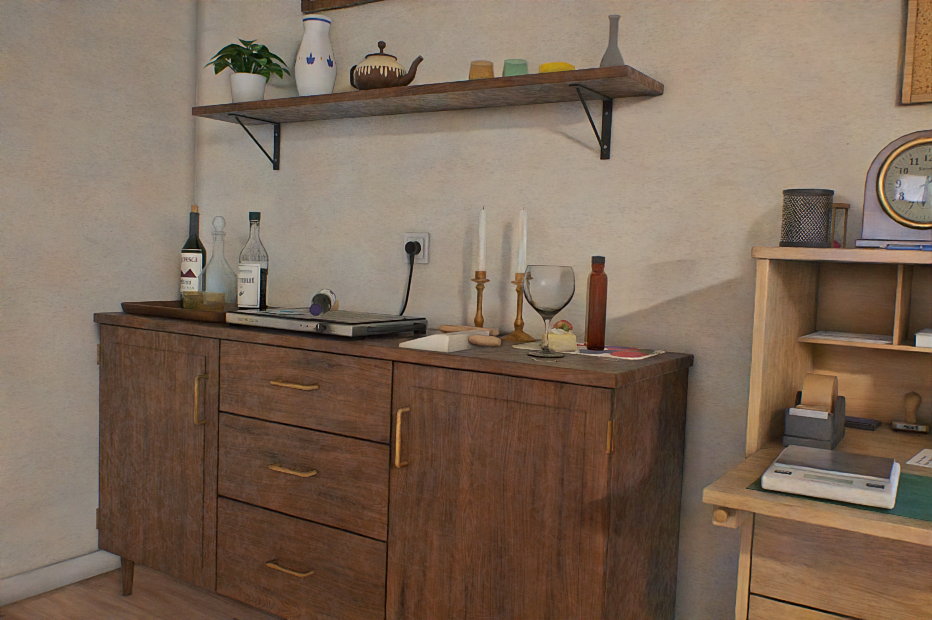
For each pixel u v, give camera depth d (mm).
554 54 2098
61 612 2350
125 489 2375
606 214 2037
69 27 2439
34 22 2352
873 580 1314
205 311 2246
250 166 2702
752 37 1834
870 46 1708
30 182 2374
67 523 2540
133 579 2601
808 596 1368
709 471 1922
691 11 1906
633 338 2011
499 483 1695
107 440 2418
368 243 2446
